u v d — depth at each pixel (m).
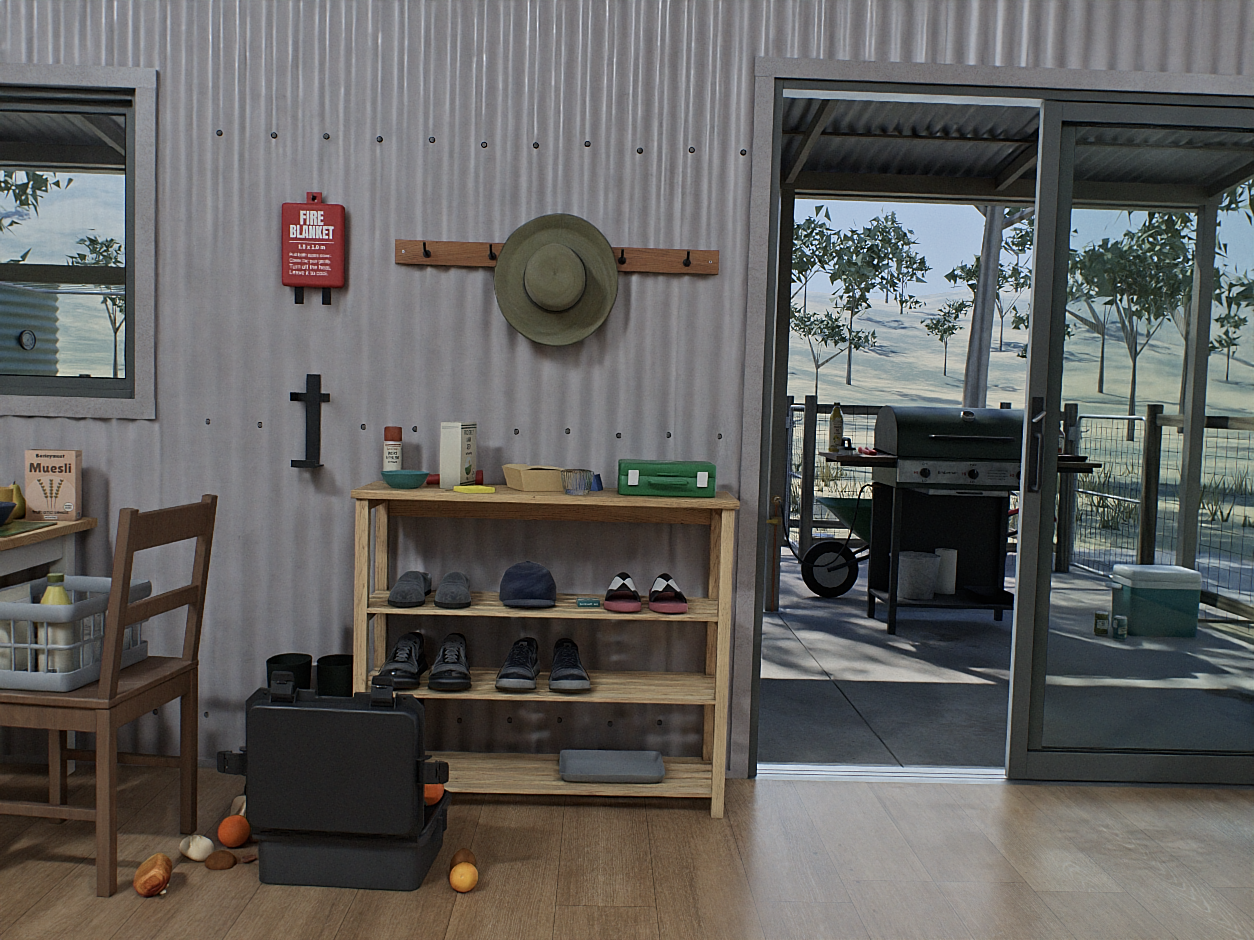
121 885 2.504
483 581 3.296
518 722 3.317
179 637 3.286
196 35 3.160
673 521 3.250
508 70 3.191
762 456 3.291
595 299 3.185
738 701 3.323
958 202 6.087
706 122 3.228
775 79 3.220
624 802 3.114
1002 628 5.754
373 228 3.213
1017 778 3.383
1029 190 5.885
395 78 3.198
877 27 3.207
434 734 3.326
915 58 3.231
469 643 3.297
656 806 3.090
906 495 5.925
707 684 3.160
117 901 2.426
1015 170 5.584
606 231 3.232
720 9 3.193
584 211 3.221
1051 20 3.226
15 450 3.228
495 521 3.280
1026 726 3.373
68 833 2.783
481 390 3.248
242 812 2.792
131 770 3.249
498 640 3.296
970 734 3.865
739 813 3.057
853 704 4.206
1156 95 3.251
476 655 3.300
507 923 2.380
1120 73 3.229
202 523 2.720
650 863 2.710
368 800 2.446
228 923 2.342
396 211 3.219
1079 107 3.256
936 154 5.643
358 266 3.222
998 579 5.939
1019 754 3.379
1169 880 2.704
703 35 3.206
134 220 3.221
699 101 3.214
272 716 2.440
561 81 3.196
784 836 2.905
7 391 3.244
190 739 2.780
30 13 3.149
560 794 3.161
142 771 3.244
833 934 2.376
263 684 3.294
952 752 3.657
